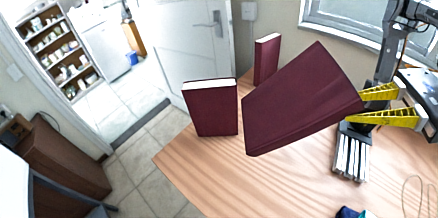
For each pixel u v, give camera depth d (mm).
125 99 2124
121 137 1611
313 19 535
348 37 420
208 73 989
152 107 1882
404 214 199
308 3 504
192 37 836
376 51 357
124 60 2596
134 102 2027
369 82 311
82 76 2555
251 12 632
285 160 429
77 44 2072
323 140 444
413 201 205
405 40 213
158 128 1620
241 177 421
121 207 1058
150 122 1703
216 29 683
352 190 311
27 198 336
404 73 133
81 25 1745
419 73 114
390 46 236
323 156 407
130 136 1601
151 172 1269
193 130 570
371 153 361
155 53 1278
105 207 894
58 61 1896
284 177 395
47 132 772
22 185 346
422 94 98
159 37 1058
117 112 1944
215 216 356
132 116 1830
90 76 2503
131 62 2889
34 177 466
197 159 485
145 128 1650
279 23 604
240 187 401
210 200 389
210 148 506
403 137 348
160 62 1348
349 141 400
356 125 387
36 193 593
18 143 579
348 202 294
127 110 1933
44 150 625
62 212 783
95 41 2035
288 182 382
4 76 506
